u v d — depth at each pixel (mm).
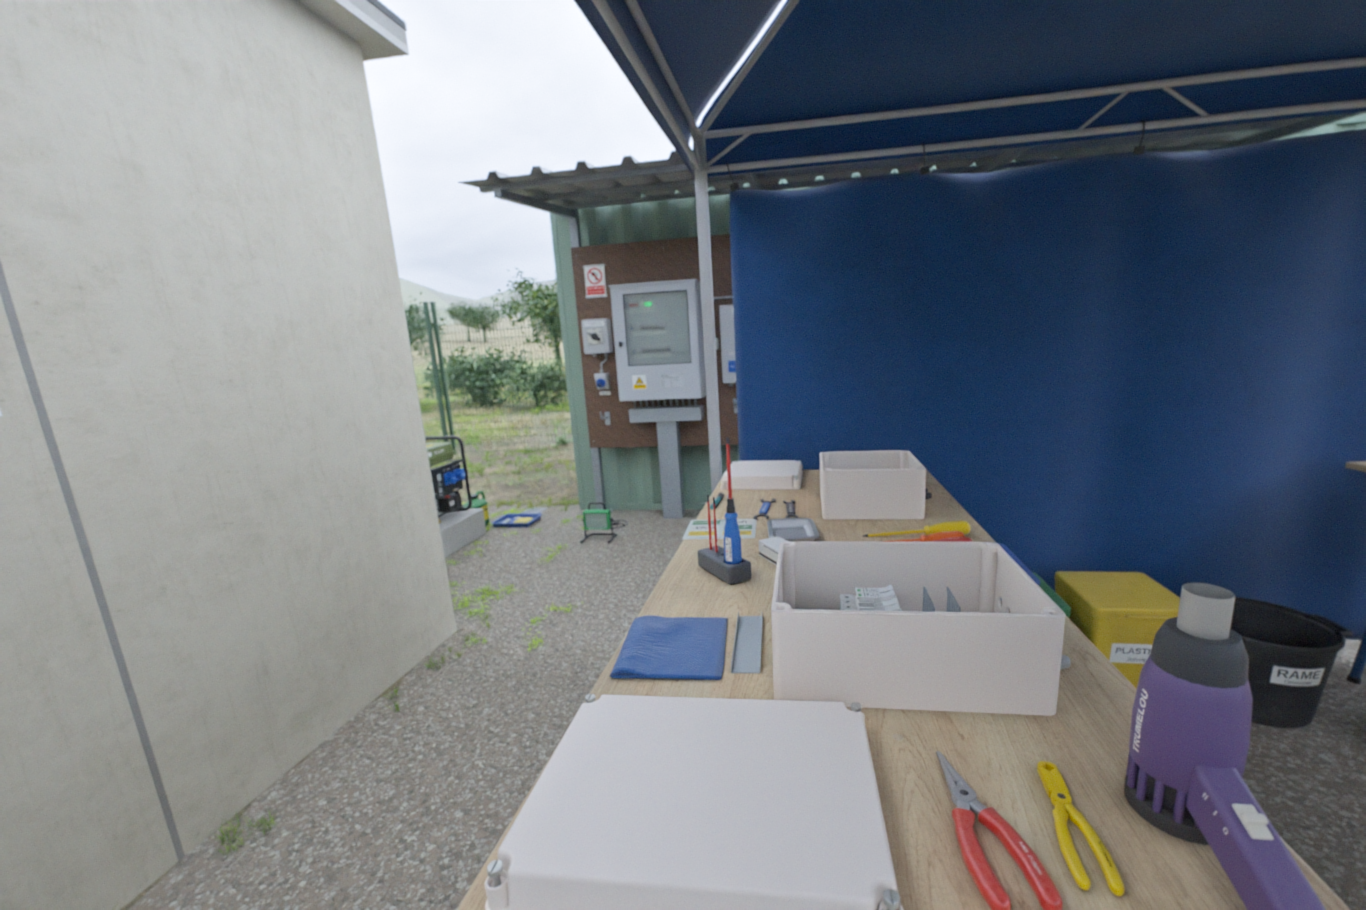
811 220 2074
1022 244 1947
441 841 1526
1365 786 1560
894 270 2049
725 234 3942
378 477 2237
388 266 2304
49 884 1252
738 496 1826
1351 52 1732
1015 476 2138
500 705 2117
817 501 1722
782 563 977
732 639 936
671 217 4113
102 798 1354
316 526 1948
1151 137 3058
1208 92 1836
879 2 1619
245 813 1662
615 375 4289
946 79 1852
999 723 698
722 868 473
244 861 1500
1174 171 1863
